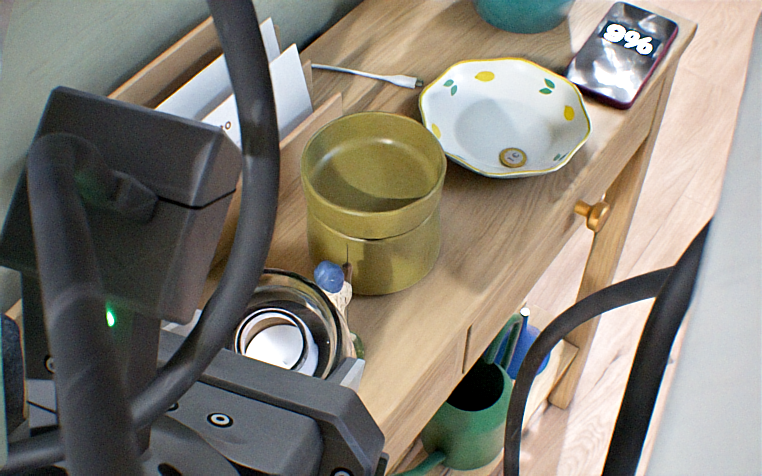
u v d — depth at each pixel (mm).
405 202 713
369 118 734
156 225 196
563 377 1513
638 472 1508
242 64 163
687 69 2107
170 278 194
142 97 745
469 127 860
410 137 737
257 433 294
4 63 641
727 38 2180
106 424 90
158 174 197
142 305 193
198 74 741
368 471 314
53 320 103
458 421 1210
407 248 712
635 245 1795
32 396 214
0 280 747
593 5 982
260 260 193
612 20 951
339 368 378
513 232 793
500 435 1258
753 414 77
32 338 207
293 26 931
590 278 1303
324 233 713
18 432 247
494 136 853
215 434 287
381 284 733
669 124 1996
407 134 736
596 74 900
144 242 195
